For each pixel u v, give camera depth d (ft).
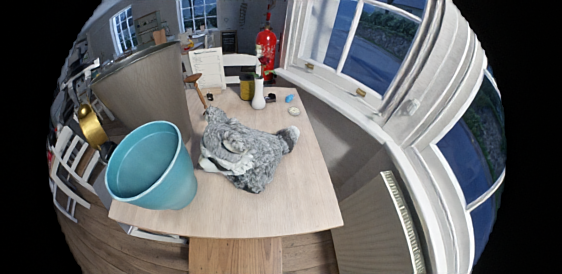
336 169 2.896
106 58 6.824
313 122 2.800
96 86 0.388
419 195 1.048
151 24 6.868
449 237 0.601
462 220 0.541
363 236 1.654
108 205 1.074
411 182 1.155
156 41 3.510
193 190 0.951
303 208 1.058
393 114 1.461
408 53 1.000
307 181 1.220
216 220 0.919
